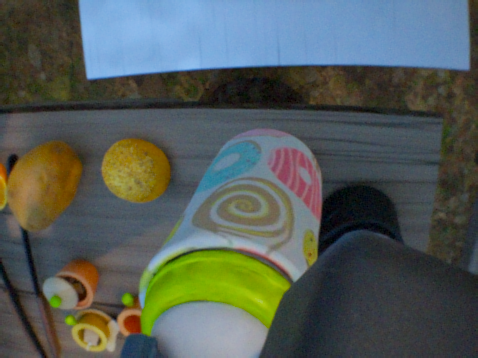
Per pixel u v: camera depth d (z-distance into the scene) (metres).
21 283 0.602
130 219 0.533
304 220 0.211
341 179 0.484
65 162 0.463
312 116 0.460
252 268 0.162
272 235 0.178
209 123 0.476
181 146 0.489
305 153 0.280
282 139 0.280
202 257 0.165
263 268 0.163
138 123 0.484
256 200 0.201
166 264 0.173
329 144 0.470
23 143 0.510
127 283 0.573
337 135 0.465
